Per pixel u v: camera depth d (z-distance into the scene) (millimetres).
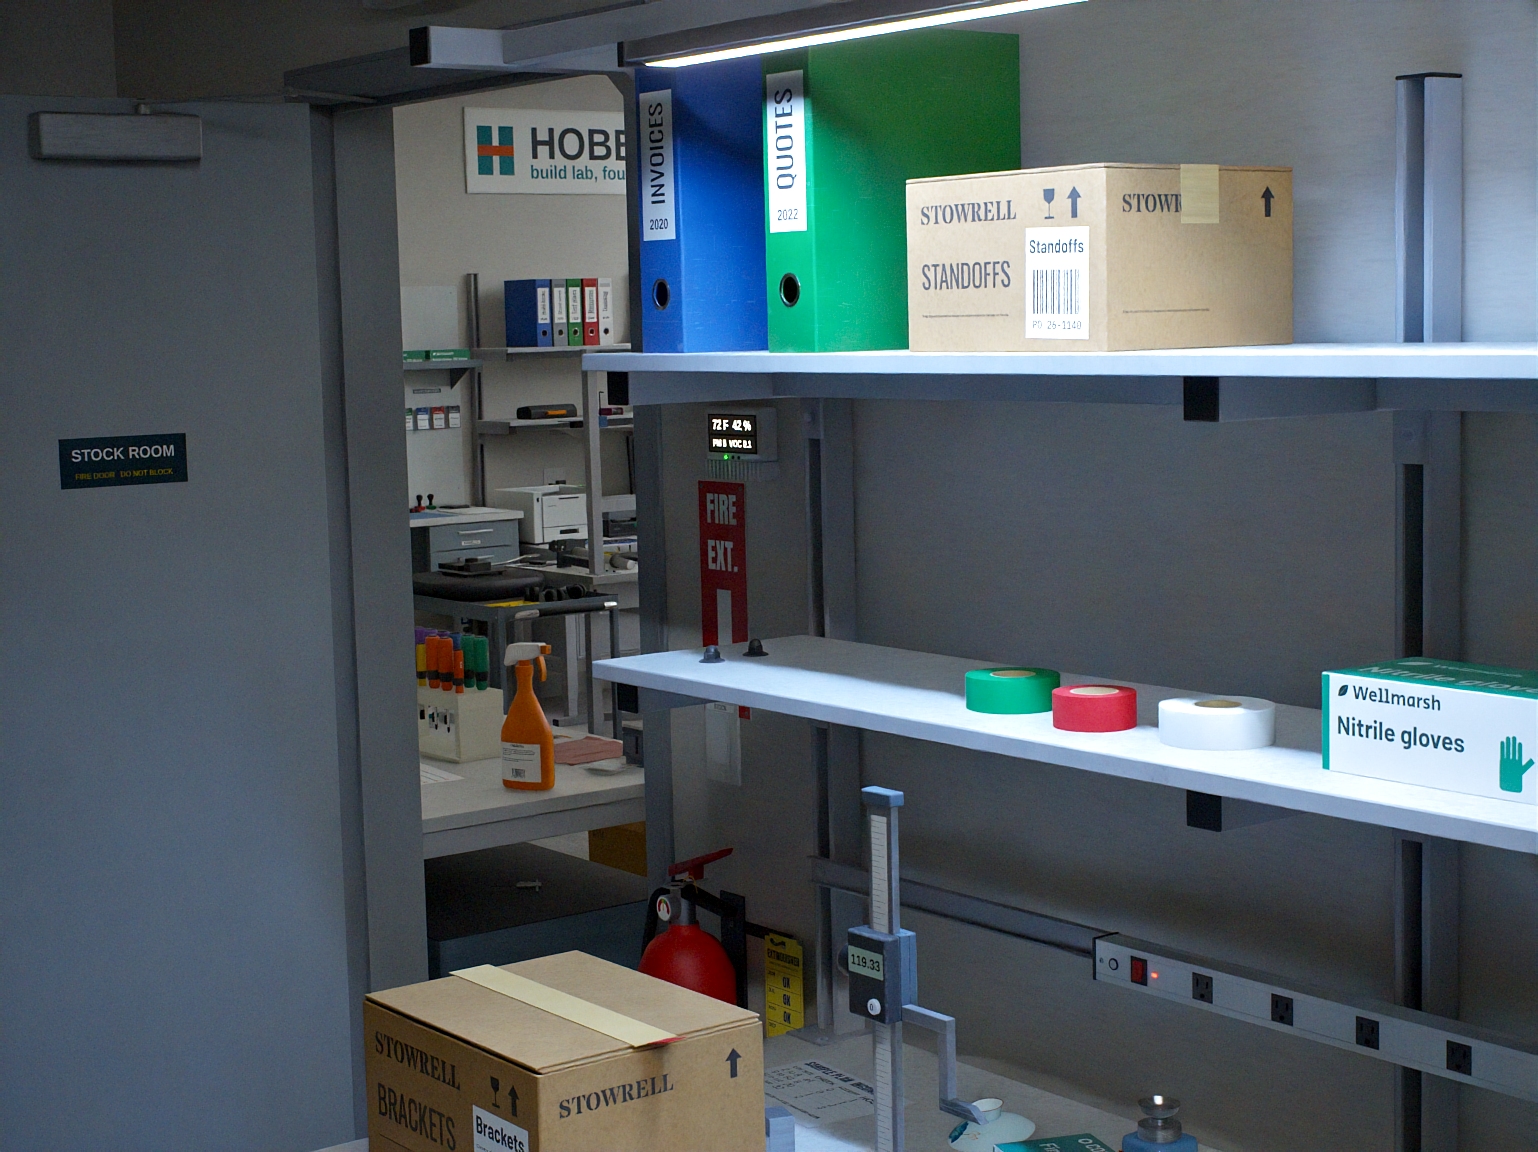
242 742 3872
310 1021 3977
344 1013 4012
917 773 2849
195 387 3784
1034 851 2702
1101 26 2516
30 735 3670
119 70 4477
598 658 8821
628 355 2627
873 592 2885
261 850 3905
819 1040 2909
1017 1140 2517
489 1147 2338
